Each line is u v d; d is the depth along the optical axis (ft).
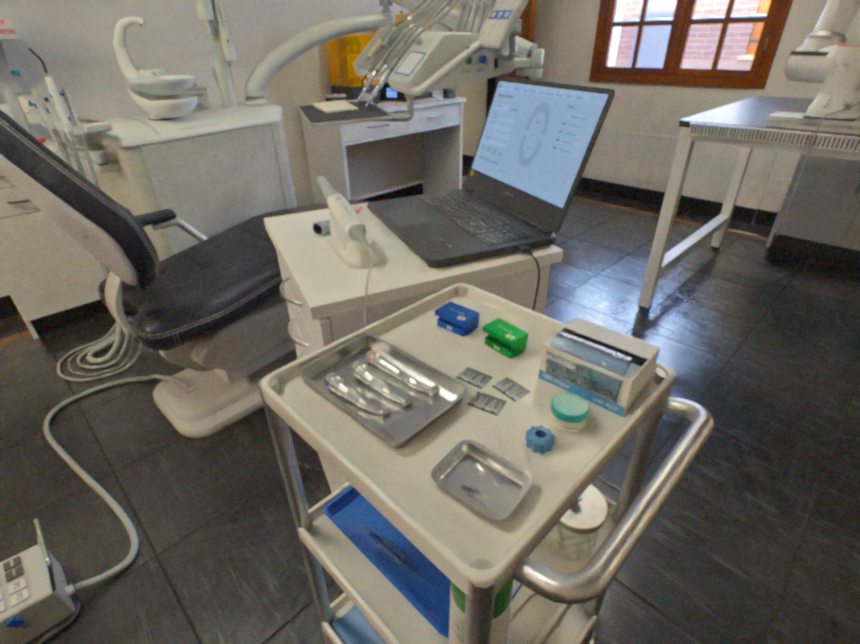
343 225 2.966
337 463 1.630
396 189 12.504
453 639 1.714
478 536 1.405
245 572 3.944
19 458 5.079
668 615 3.596
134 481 4.787
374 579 2.256
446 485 1.512
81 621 3.630
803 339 6.804
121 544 4.184
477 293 2.663
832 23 5.128
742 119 6.103
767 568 3.899
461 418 1.843
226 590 3.817
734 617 3.576
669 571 3.891
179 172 5.982
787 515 4.324
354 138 9.525
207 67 8.511
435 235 3.194
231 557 4.062
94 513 4.467
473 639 1.371
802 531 4.183
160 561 4.047
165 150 5.768
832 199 8.677
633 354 1.993
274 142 6.997
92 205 3.575
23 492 4.691
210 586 3.848
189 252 5.625
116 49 6.119
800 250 9.477
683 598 3.703
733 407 5.584
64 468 4.949
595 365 1.828
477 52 5.469
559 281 8.535
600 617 3.593
